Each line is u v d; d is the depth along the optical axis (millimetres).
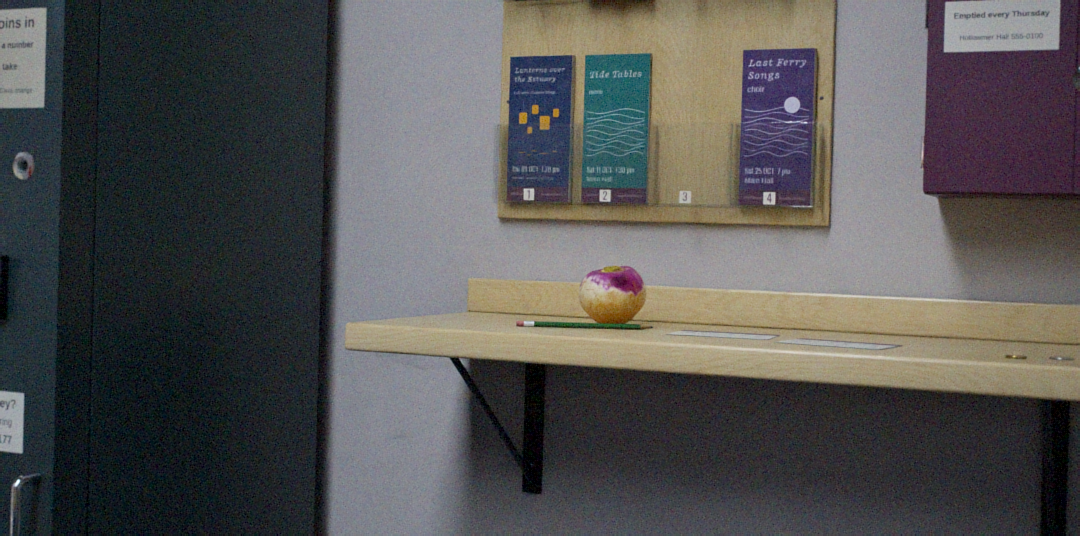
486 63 2044
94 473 1647
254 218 1931
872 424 1816
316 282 2082
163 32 1738
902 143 1801
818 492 1845
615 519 1961
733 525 1892
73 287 1605
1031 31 1609
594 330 1712
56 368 1583
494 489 2038
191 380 1812
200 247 1821
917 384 1442
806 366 1489
